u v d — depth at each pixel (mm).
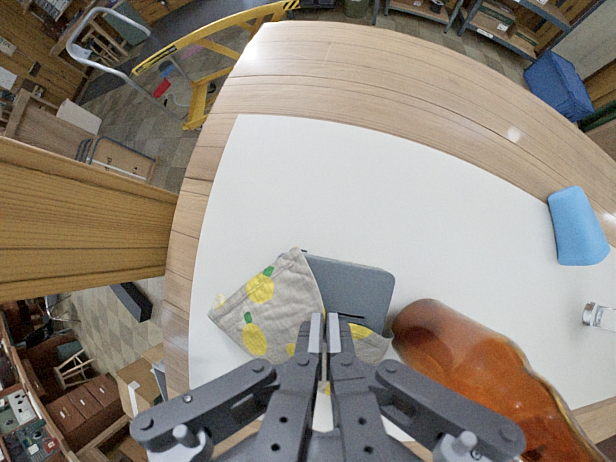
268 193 180
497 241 151
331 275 132
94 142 564
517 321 140
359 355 139
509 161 154
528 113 149
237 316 154
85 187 92
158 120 1096
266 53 196
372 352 133
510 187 151
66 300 1220
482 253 153
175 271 190
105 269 124
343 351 79
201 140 195
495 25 619
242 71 197
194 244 188
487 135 159
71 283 86
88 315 1130
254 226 179
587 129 596
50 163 58
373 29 182
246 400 61
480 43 842
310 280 117
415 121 170
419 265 161
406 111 172
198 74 1083
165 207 202
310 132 179
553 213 129
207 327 180
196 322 182
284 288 130
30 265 52
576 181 131
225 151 188
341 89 181
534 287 139
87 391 726
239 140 187
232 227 182
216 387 50
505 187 152
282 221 177
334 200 173
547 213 140
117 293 934
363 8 865
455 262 157
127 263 153
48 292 65
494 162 157
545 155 144
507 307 144
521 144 151
